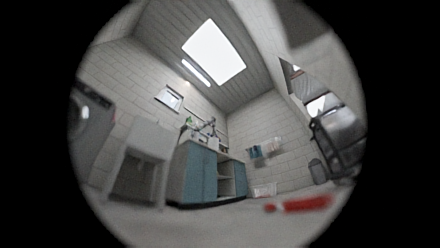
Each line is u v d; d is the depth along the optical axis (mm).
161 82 1946
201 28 1697
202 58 2347
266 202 981
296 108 1850
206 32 1785
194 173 1034
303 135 1760
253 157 2234
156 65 1985
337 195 304
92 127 417
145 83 1569
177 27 1630
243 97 3493
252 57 2298
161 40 1827
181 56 2259
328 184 710
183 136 1657
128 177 834
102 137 638
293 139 1902
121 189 700
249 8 862
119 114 1014
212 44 2041
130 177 854
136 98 1325
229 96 3467
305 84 2767
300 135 1814
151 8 1093
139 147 709
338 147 516
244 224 416
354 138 413
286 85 1778
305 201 374
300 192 986
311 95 3129
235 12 1358
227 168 1868
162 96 1908
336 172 510
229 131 3569
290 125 2103
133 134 700
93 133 436
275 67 1789
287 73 1550
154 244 164
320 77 622
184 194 809
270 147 2138
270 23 794
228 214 674
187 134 1578
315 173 1076
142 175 990
